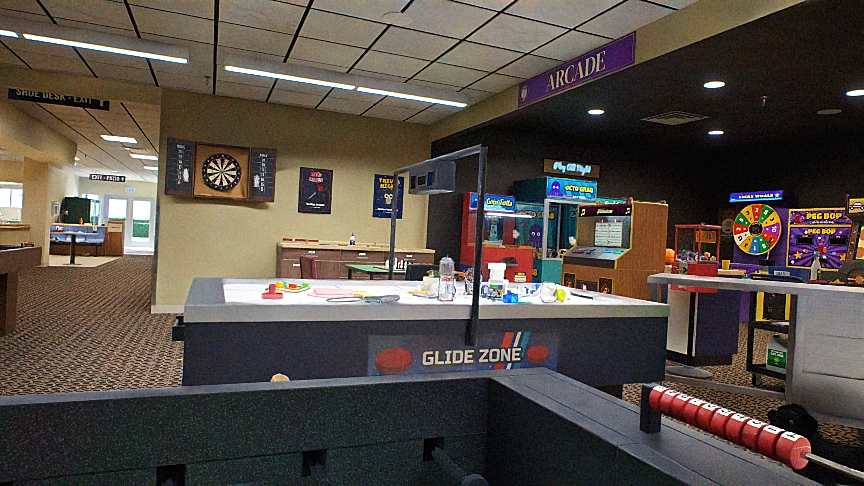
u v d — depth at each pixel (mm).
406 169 3114
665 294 3724
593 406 601
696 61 4762
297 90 6116
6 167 16504
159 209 6330
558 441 565
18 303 6537
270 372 1978
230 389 594
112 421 541
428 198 7518
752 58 4617
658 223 5192
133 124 9286
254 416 594
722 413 449
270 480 603
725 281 3136
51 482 523
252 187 6614
